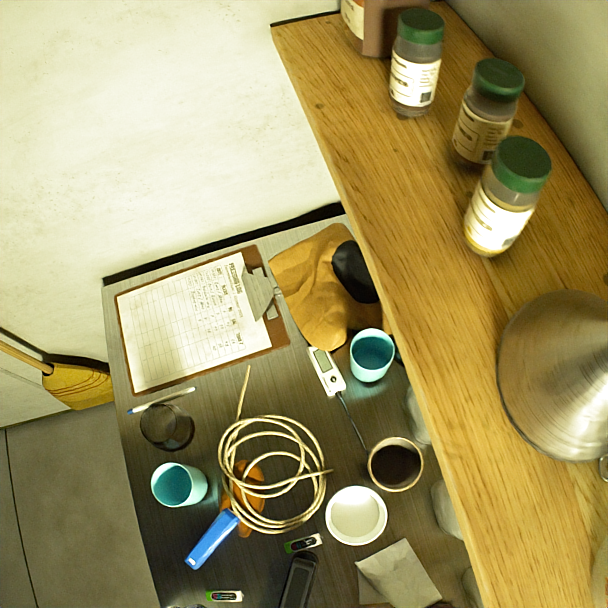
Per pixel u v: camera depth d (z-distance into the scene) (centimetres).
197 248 95.4
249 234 96.5
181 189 77.1
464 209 39.1
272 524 71.5
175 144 67.0
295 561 63.8
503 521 29.2
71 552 150.5
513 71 31.1
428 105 41.8
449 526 69.6
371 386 79.9
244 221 91.6
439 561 67.5
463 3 48.8
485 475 30.6
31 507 157.7
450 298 36.0
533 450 31.0
